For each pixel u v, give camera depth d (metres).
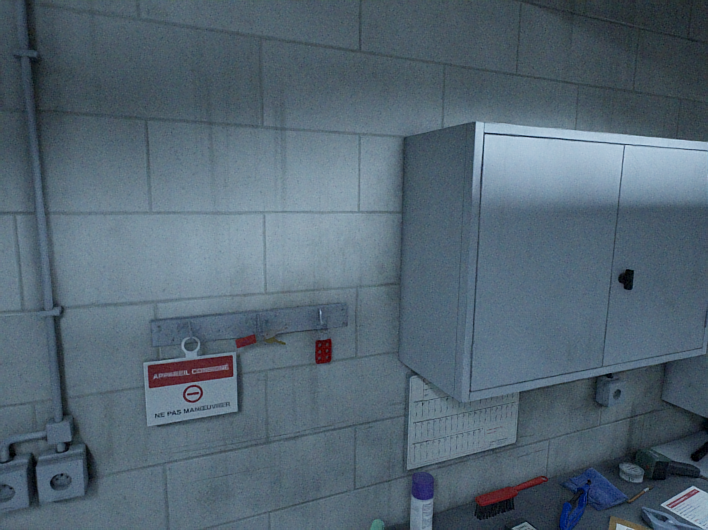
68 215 0.941
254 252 1.104
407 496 1.397
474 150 0.949
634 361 1.256
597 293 1.157
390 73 1.174
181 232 1.032
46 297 0.920
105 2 0.913
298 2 1.059
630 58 1.495
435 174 1.085
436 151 1.077
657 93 1.569
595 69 1.443
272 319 1.137
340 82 1.126
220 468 1.150
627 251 1.179
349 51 1.123
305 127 1.108
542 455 1.607
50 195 0.924
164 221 1.015
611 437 1.744
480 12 1.251
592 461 1.720
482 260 0.999
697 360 1.695
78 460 0.965
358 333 1.248
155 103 0.974
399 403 1.335
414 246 1.191
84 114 0.927
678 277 1.277
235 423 1.148
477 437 1.465
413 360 1.225
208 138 1.025
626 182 1.140
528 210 1.029
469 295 0.999
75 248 0.955
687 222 1.257
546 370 1.126
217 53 1.007
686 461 1.746
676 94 1.607
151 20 0.949
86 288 0.974
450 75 1.243
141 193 0.989
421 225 1.154
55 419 0.960
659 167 1.180
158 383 1.019
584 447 1.690
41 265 0.909
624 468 1.638
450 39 1.227
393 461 1.357
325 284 1.189
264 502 1.211
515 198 1.010
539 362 1.113
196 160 1.022
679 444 1.867
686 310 1.314
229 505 1.174
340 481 1.295
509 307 1.049
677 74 1.594
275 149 1.087
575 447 1.670
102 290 0.986
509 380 1.082
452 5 1.215
